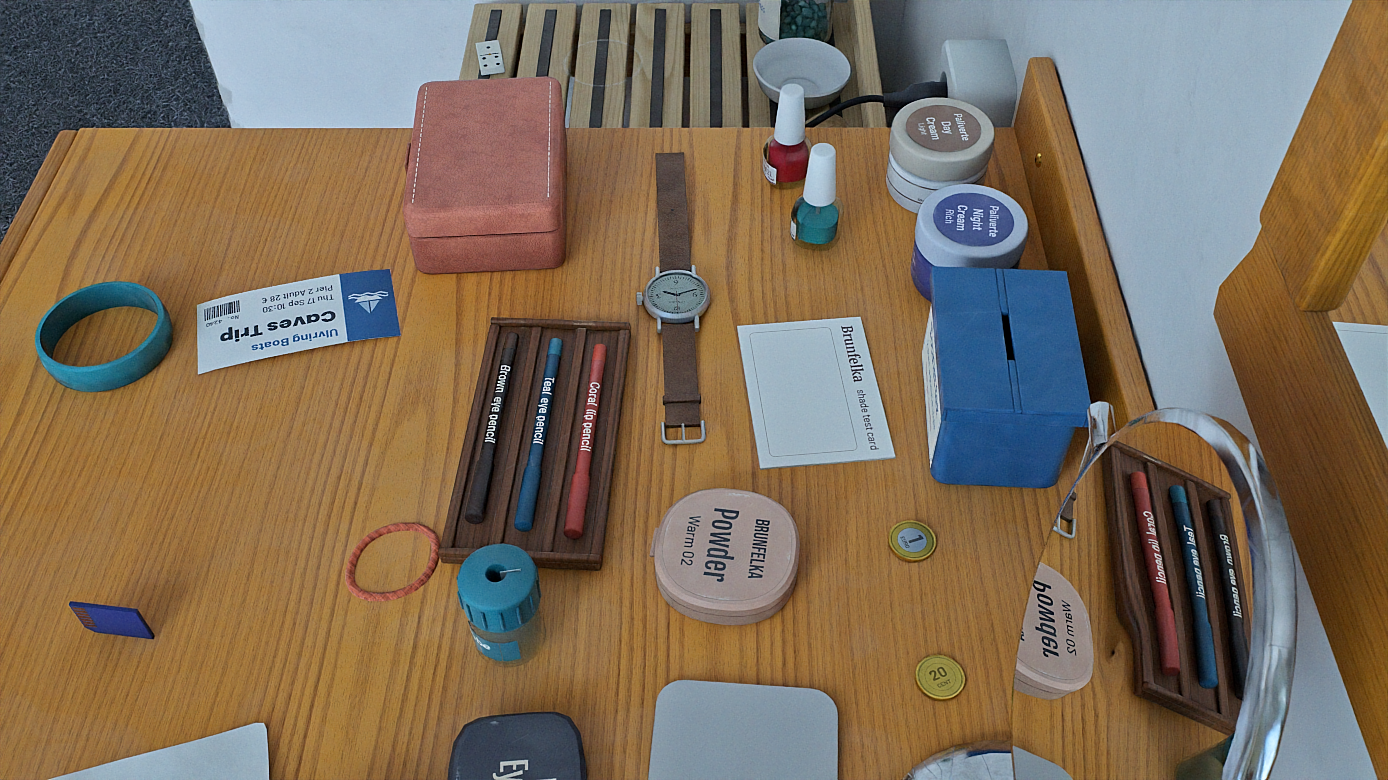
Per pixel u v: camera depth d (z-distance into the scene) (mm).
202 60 2120
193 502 644
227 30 1438
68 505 644
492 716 554
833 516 635
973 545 624
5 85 2079
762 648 588
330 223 779
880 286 740
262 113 1525
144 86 2080
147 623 599
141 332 721
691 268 743
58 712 570
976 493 644
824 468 655
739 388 690
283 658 587
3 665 586
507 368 683
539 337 704
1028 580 610
